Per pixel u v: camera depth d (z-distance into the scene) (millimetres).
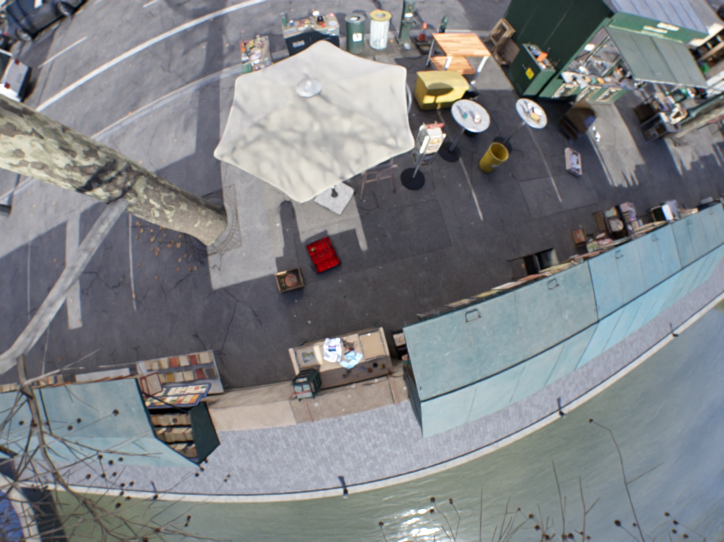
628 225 3652
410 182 4101
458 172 4165
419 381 1846
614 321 1997
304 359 3017
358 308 3852
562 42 3104
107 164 1644
